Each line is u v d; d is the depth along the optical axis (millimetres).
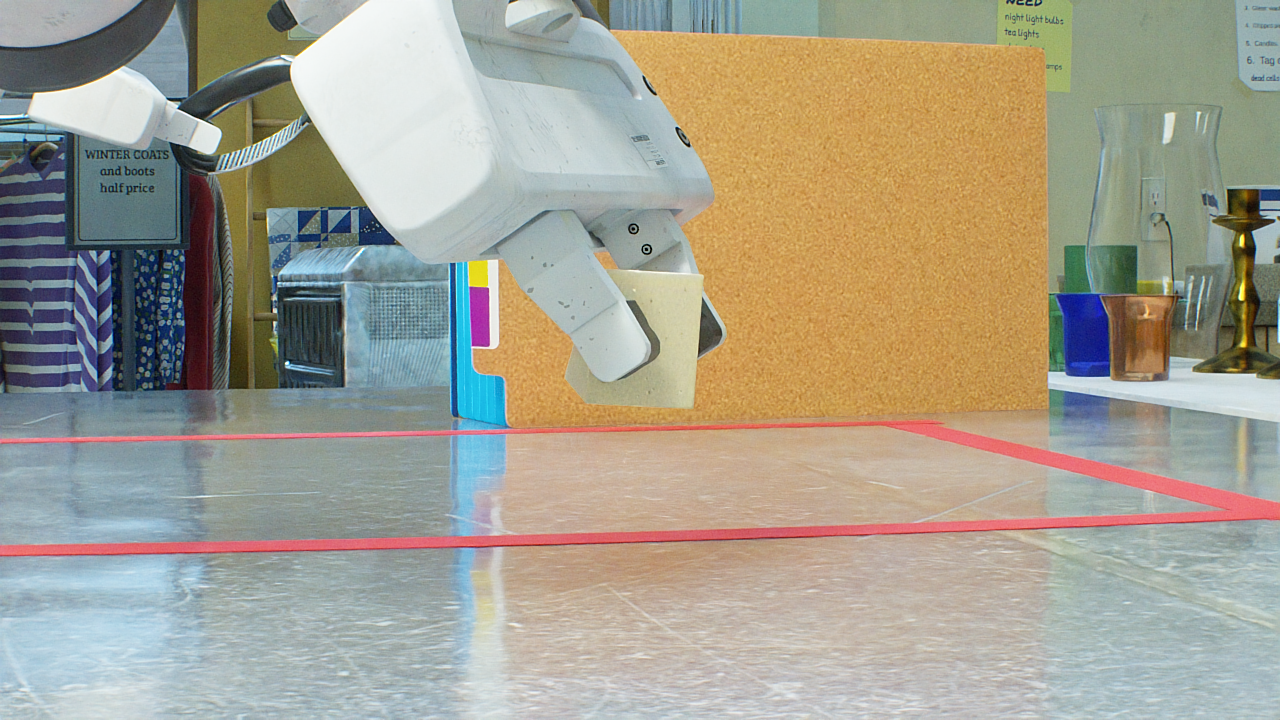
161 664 482
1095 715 418
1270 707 420
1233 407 1389
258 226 7453
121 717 422
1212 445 1056
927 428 1194
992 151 1334
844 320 1302
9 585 604
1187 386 1643
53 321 4992
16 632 523
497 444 1113
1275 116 3874
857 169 1301
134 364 4194
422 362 5588
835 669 474
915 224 1317
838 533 719
